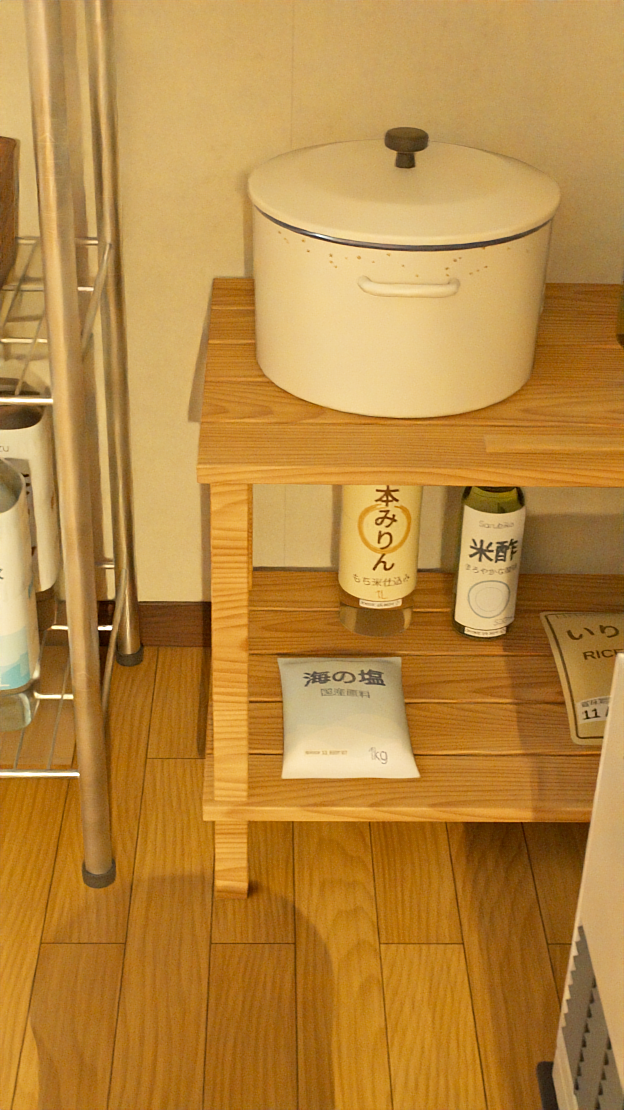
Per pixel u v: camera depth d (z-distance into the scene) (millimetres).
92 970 1330
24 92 1429
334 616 1600
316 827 1496
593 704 1417
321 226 1160
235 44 1410
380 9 1397
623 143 1466
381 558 1511
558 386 1297
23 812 1505
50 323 1130
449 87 1435
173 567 1706
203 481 1167
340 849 1469
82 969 1331
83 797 1368
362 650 1548
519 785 1371
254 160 1467
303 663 1483
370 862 1455
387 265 1160
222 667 1270
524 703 1483
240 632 1252
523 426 1237
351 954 1353
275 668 1518
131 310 1545
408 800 1350
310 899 1411
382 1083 1233
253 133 1454
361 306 1183
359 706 1407
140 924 1379
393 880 1434
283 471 1163
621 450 1189
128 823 1494
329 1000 1307
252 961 1343
